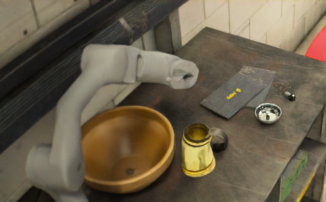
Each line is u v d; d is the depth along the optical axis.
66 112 0.625
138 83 1.665
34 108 0.792
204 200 1.163
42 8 1.128
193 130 1.184
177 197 1.164
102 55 0.743
